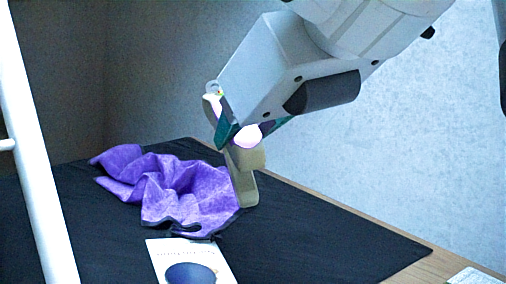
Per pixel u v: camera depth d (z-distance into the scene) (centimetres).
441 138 82.3
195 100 119.7
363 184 93.0
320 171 98.9
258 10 103.7
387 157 89.1
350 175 94.5
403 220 88.7
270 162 107.0
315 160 99.3
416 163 85.7
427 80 82.6
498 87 75.7
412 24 36.6
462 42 78.2
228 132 51.6
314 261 72.7
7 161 132.2
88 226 76.8
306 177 101.3
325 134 97.0
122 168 92.5
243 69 45.0
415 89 84.1
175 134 126.1
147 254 71.3
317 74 43.4
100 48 140.1
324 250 75.4
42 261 29.1
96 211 80.9
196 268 67.6
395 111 87.0
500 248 78.5
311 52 41.6
